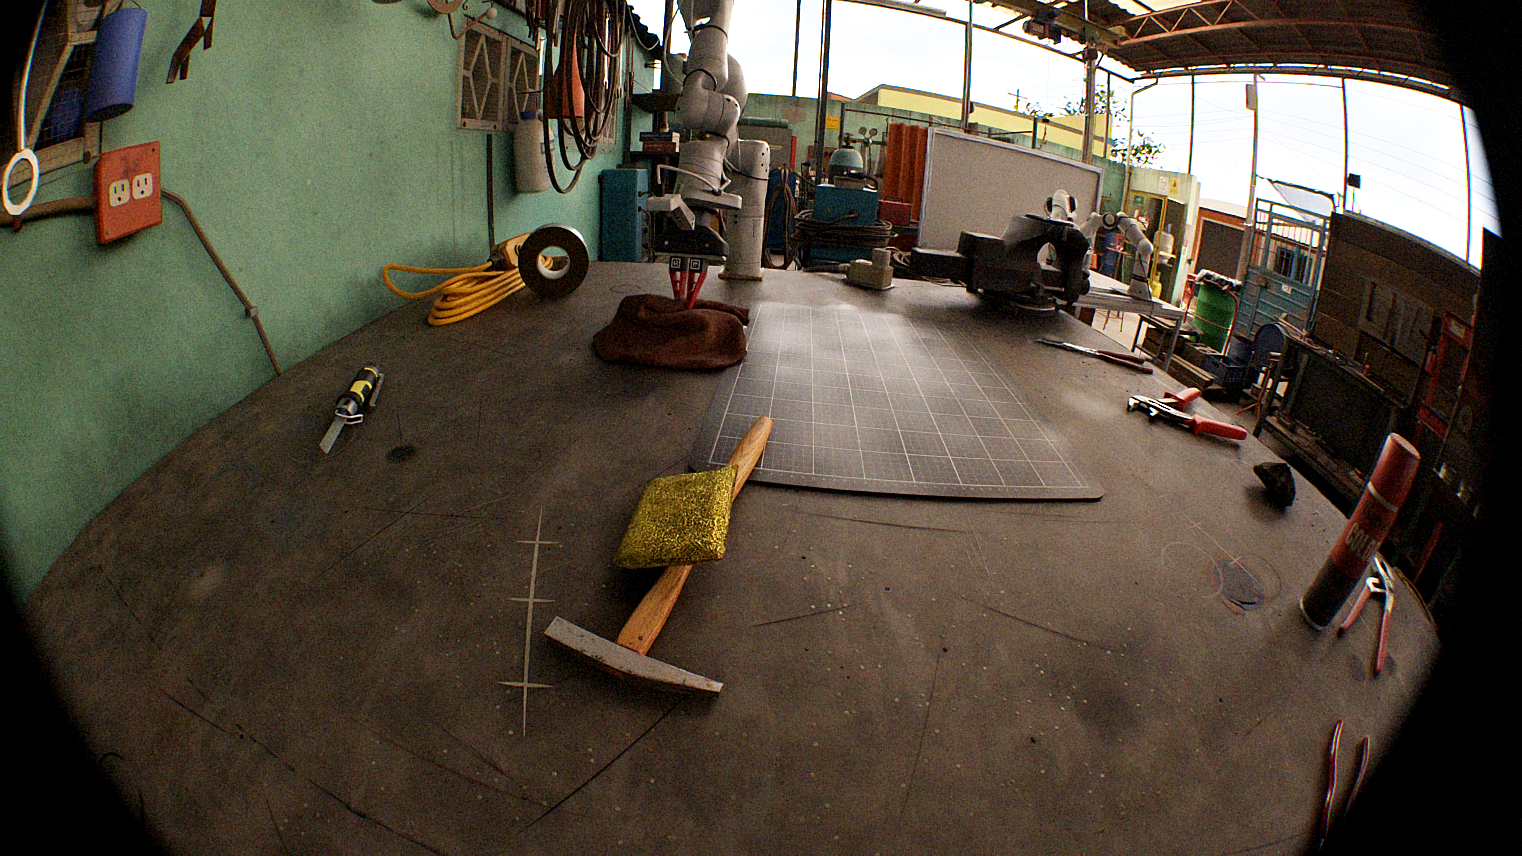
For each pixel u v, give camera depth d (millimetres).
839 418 550
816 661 256
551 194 1749
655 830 147
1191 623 221
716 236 719
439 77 900
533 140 1307
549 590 294
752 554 348
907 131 4522
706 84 735
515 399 549
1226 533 304
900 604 299
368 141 713
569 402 554
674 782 176
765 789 174
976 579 316
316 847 66
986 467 456
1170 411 548
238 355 456
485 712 195
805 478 439
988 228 3563
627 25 2255
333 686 171
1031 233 1045
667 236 736
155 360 289
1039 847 111
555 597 289
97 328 181
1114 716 175
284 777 95
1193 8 3115
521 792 154
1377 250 1001
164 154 257
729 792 172
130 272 234
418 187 917
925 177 3403
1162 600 254
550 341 733
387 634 224
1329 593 136
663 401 574
